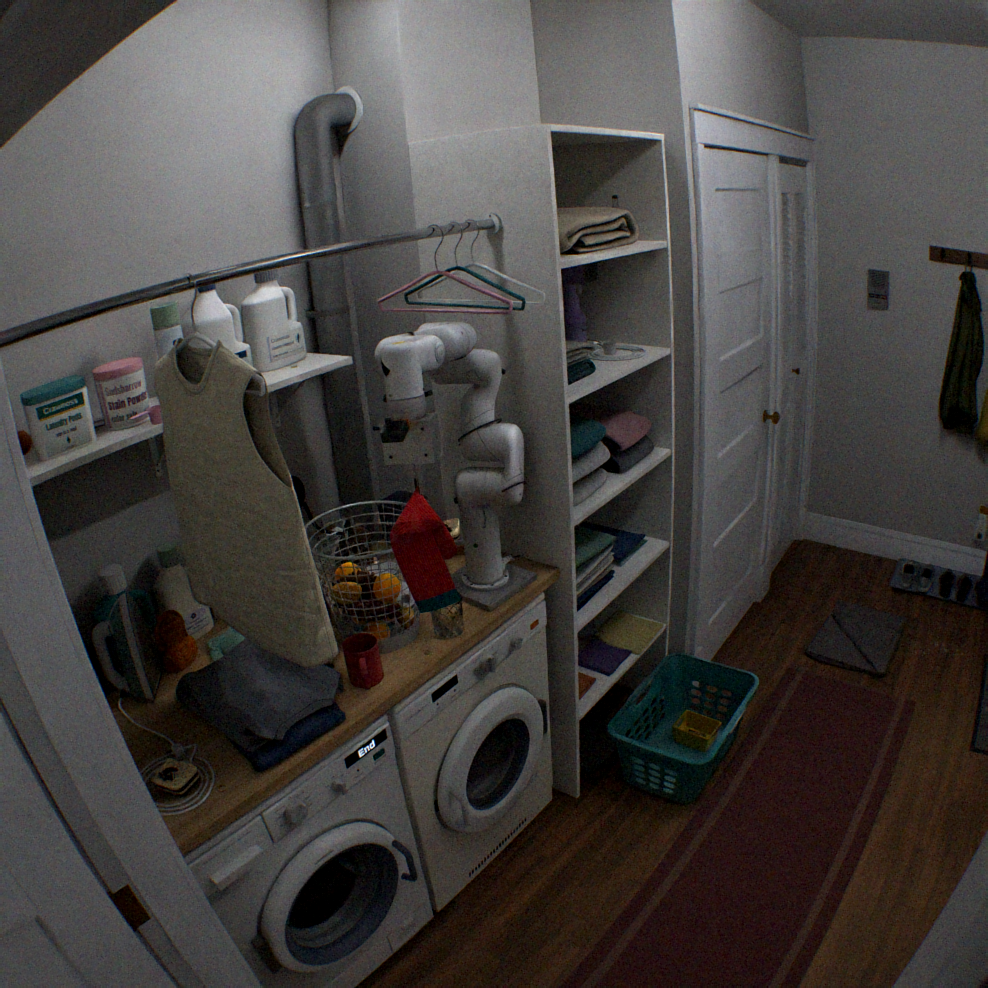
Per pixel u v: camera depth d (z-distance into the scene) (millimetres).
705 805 2264
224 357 1154
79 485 1596
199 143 1647
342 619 1701
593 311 2415
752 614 3296
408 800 1758
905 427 3322
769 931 1743
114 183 1492
